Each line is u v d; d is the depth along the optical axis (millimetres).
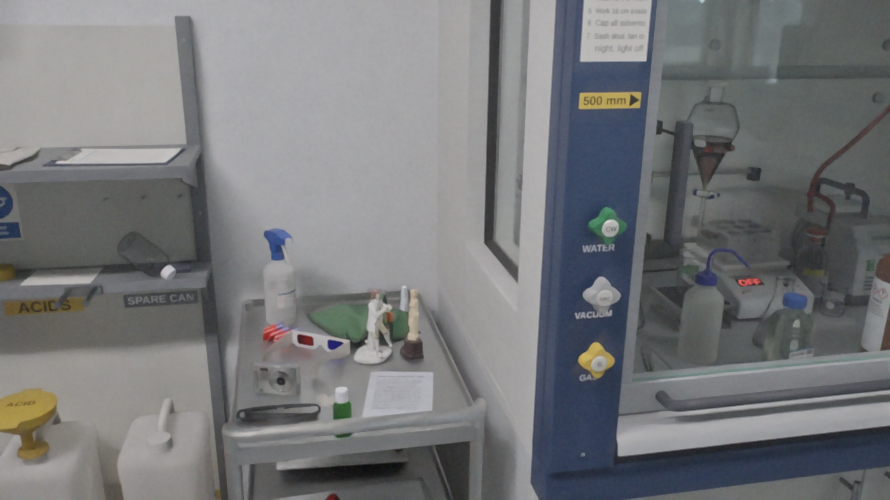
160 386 1892
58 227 1726
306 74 1748
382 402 1415
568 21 970
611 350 1106
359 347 1638
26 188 1686
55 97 1641
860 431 1280
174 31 1649
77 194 1712
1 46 1590
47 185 1693
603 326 1091
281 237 1671
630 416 1200
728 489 1316
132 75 1659
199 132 1711
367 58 1765
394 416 1185
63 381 1838
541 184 1109
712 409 1223
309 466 1714
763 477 1252
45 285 1641
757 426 1203
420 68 1797
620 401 1191
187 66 1659
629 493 1205
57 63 1622
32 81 1623
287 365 1425
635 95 991
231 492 1246
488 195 1591
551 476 1164
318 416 1366
